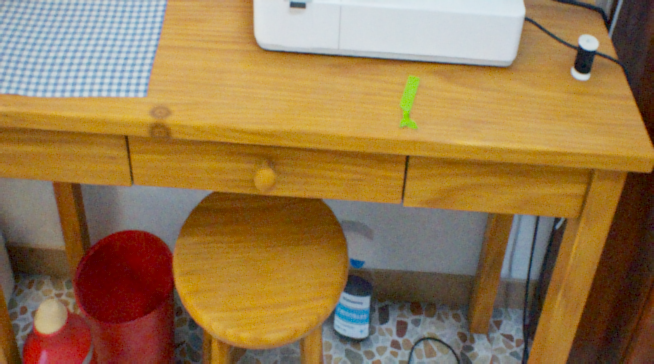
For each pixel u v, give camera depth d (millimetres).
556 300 1120
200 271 1198
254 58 1034
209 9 1109
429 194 1027
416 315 1758
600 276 1346
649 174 1164
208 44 1051
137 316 1657
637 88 1221
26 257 1751
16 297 1737
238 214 1284
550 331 1152
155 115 946
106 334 1417
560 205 1029
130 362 1469
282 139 948
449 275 1737
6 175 1037
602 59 1073
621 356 1241
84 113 942
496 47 1022
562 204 1028
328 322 1733
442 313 1765
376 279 1747
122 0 1111
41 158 1019
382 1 1002
